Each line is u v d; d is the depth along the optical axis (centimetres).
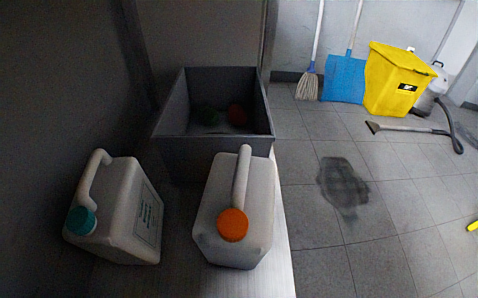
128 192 32.2
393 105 117.3
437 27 98.2
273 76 147.9
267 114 48.5
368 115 125.2
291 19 113.0
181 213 53.0
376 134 111.1
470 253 54.2
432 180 85.5
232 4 60.7
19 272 22.3
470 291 43.1
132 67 71.8
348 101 133.2
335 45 124.8
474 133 120.7
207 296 38.6
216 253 30.7
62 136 38.1
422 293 48.7
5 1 17.1
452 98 159.6
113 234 26.2
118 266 41.6
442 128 121.2
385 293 51.8
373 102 121.6
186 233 49.1
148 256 36.9
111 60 56.5
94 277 38.8
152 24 64.7
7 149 23.4
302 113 122.6
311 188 84.5
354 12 104.3
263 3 60.2
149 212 40.7
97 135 52.6
